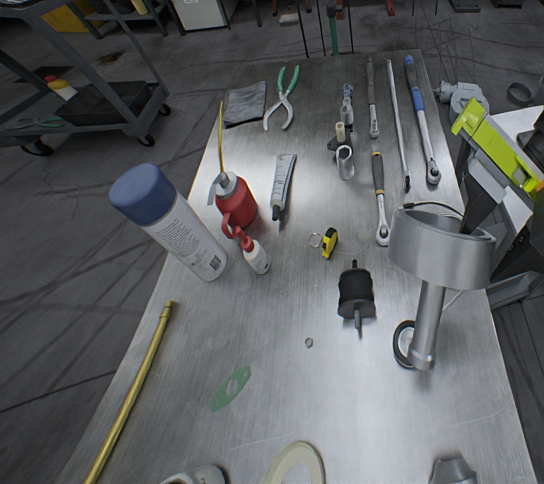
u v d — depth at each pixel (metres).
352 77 0.895
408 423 0.399
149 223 0.368
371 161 0.702
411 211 0.333
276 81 0.878
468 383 0.431
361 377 0.434
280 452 0.363
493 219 1.569
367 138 0.746
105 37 2.623
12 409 1.059
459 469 0.329
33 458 0.987
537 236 0.167
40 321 1.206
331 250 0.554
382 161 0.682
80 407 1.042
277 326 0.473
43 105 1.724
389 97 0.843
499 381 0.432
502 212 0.693
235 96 0.826
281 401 0.408
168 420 0.393
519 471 0.371
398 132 0.743
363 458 0.374
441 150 0.728
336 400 0.413
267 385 0.420
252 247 0.479
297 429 0.390
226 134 0.740
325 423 0.395
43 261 1.351
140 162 1.719
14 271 1.330
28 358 1.137
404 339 0.439
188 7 2.537
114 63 2.368
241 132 0.746
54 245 1.395
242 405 0.403
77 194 1.570
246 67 0.922
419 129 0.770
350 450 0.378
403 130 0.766
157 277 1.301
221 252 0.517
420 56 0.973
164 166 1.707
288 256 0.552
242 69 0.915
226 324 0.468
